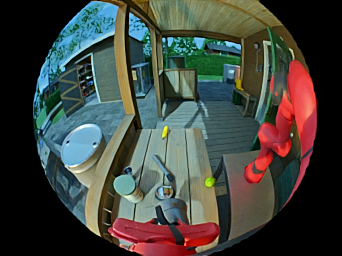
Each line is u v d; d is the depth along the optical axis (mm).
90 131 921
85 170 581
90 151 697
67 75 2485
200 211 363
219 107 3014
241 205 388
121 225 96
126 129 736
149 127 2381
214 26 1895
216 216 319
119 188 344
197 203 405
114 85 3422
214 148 1800
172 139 805
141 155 683
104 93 3559
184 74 2909
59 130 2213
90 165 630
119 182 369
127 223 113
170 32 2289
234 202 427
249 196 424
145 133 870
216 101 3346
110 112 3052
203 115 2696
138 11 682
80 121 2689
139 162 634
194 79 2973
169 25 2001
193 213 358
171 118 2651
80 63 3985
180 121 2526
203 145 738
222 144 1859
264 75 1786
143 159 655
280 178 765
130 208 368
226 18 1361
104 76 3226
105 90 3500
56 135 1953
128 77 753
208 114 2726
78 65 3500
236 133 2064
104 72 3149
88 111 3248
